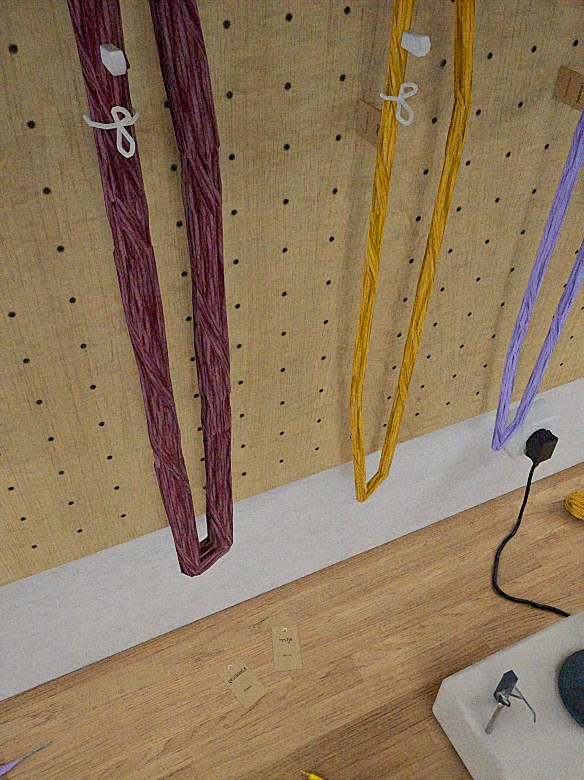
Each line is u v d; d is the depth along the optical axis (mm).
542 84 665
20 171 504
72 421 673
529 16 611
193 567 793
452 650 1041
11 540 740
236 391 747
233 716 964
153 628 1031
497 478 1214
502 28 606
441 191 626
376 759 926
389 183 582
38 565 784
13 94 470
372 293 656
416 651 1038
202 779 904
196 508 845
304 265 677
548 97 679
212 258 540
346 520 1079
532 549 1176
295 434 838
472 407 975
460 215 728
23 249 542
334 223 661
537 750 839
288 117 570
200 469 802
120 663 1016
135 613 985
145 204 492
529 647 936
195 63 440
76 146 510
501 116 668
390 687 998
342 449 901
